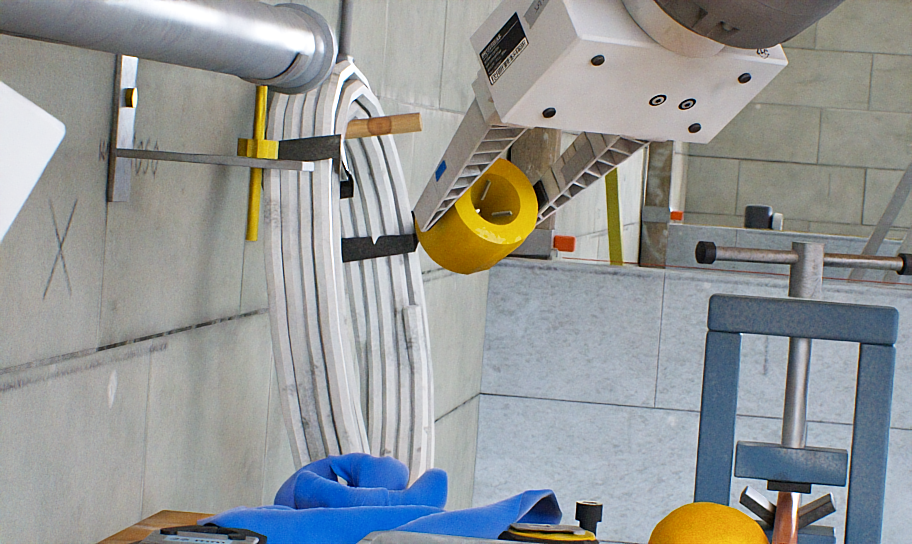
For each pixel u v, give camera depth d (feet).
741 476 6.028
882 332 5.961
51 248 5.441
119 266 5.974
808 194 30.836
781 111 30.838
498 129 4.013
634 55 3.819
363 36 8.851
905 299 12.562
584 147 4.165
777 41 3.757
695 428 12.711
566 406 12.787
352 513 5.814
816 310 5.978
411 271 7.999
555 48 3.775
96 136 5.711
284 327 6.726
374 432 7.862
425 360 7.957
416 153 10.222
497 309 12.810
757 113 30.874
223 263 7.022
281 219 6.794
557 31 3.773
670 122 4.015
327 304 6.710
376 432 7.863
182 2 4.736
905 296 12.561
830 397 12.624
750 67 3.949
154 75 6.151
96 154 5.722
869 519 5.987
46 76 5.313
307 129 6.938
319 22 6.072
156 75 6.169
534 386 12.801
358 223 7.906
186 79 6.460
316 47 5.971
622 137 4.098
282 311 6.731
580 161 4.172
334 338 6.710
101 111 5.735
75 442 5.732
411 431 7.852
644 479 12.752
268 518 5.805
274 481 7.950
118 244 5.951
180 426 6.690
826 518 12.647
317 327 6.720
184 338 6.657
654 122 4.000
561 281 12.765
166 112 6.290
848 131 30.748
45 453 5.512
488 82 3.894
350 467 6.148
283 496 6.082
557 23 3.774
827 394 12.625
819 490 12.647
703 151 30.971
